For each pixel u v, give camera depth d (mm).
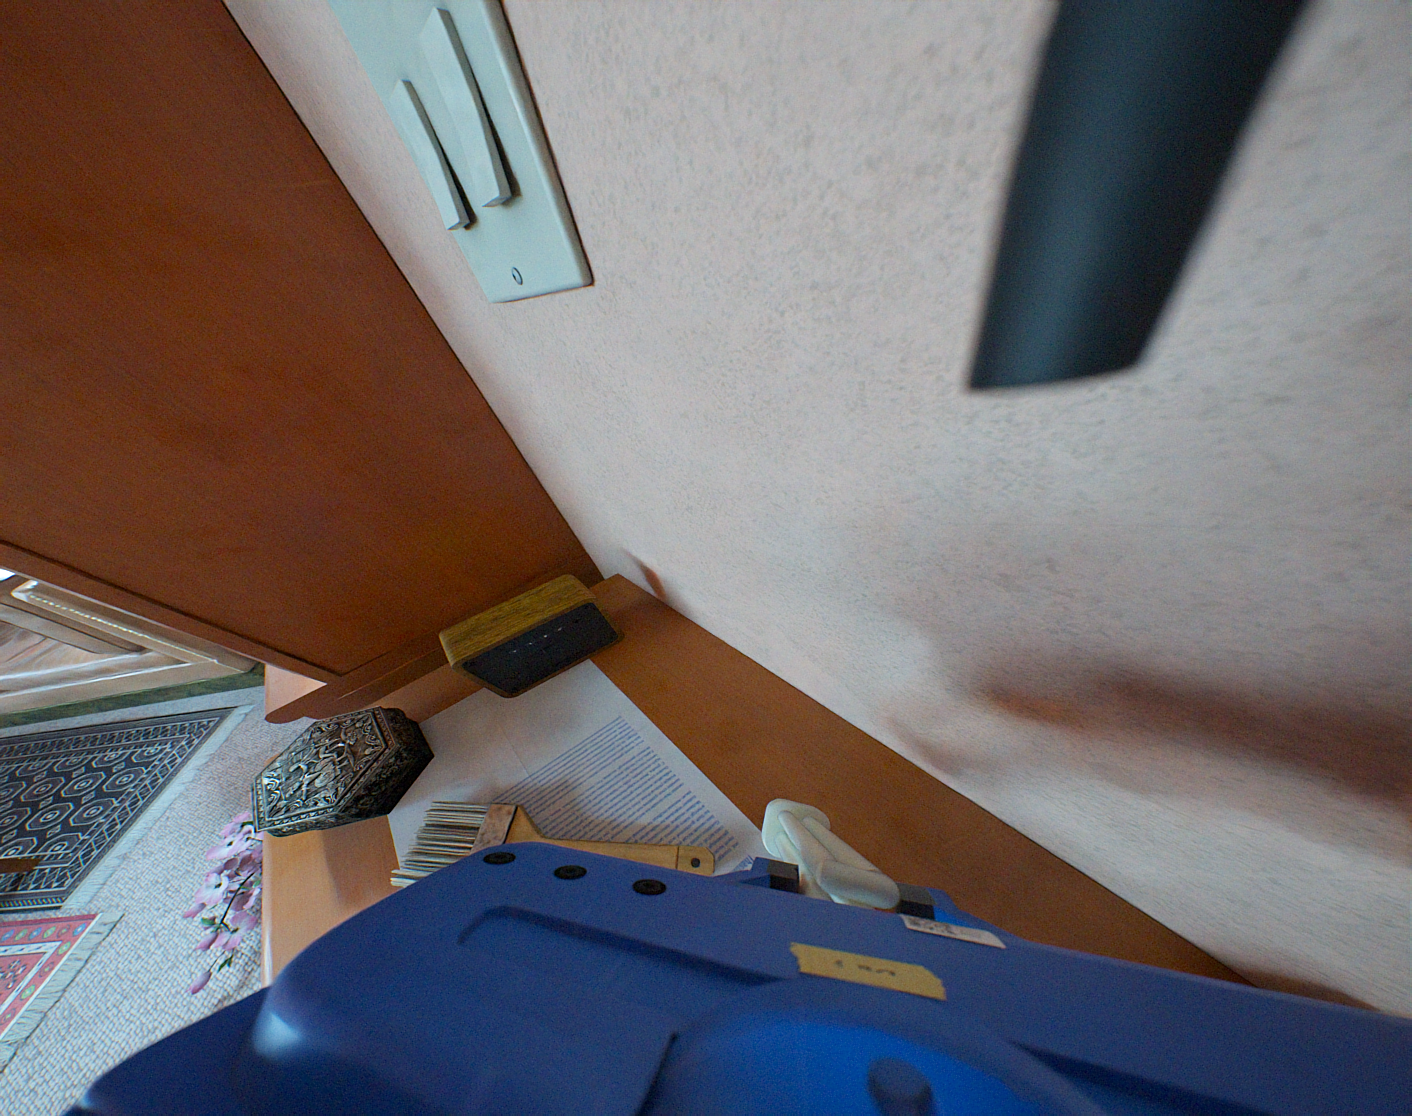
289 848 335
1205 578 93
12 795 1352
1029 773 201
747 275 118
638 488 290
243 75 226
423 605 498
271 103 236
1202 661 107
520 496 484
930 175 78
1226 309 66
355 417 348
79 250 230
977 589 142
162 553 330
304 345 304
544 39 110
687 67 93
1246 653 98
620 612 487
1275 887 144
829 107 81
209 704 1533
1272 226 58
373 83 164
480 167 146
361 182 250
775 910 87
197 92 222
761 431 161
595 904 85
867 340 108
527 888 90
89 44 199
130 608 335
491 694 424
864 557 172
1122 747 147
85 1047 801
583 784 331
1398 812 100
